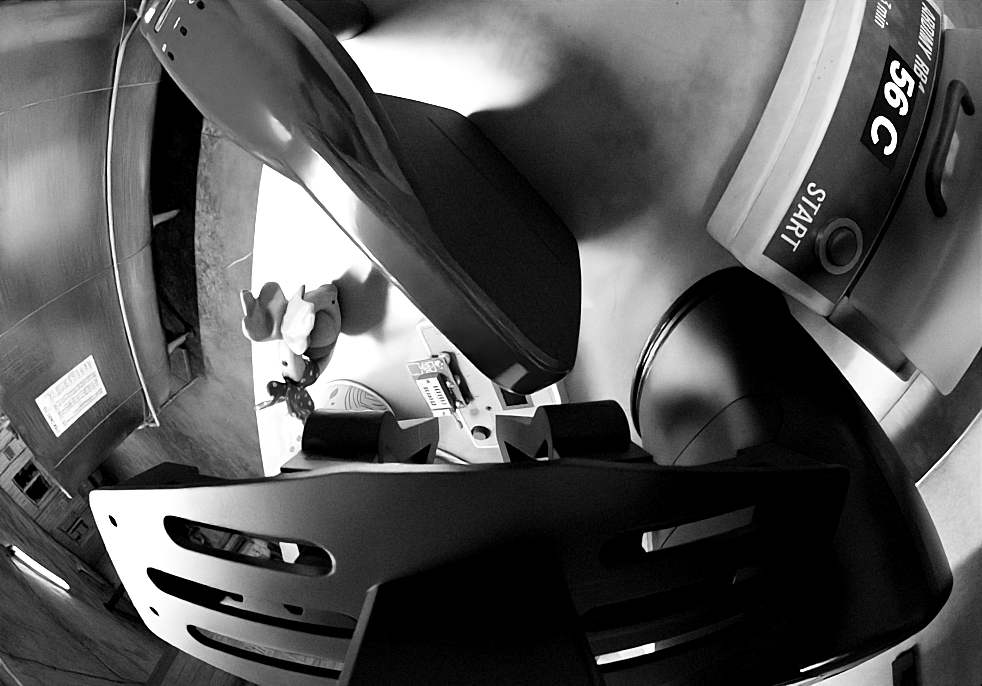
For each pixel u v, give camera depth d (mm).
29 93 309
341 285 278
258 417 396
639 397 258
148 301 1147
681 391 187
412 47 185
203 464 2605
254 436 2071
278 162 75
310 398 271
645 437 227
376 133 80
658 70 166
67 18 283
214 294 1548
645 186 202
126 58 559
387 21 178
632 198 207
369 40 186
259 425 405
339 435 84
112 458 4095
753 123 166
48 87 360
